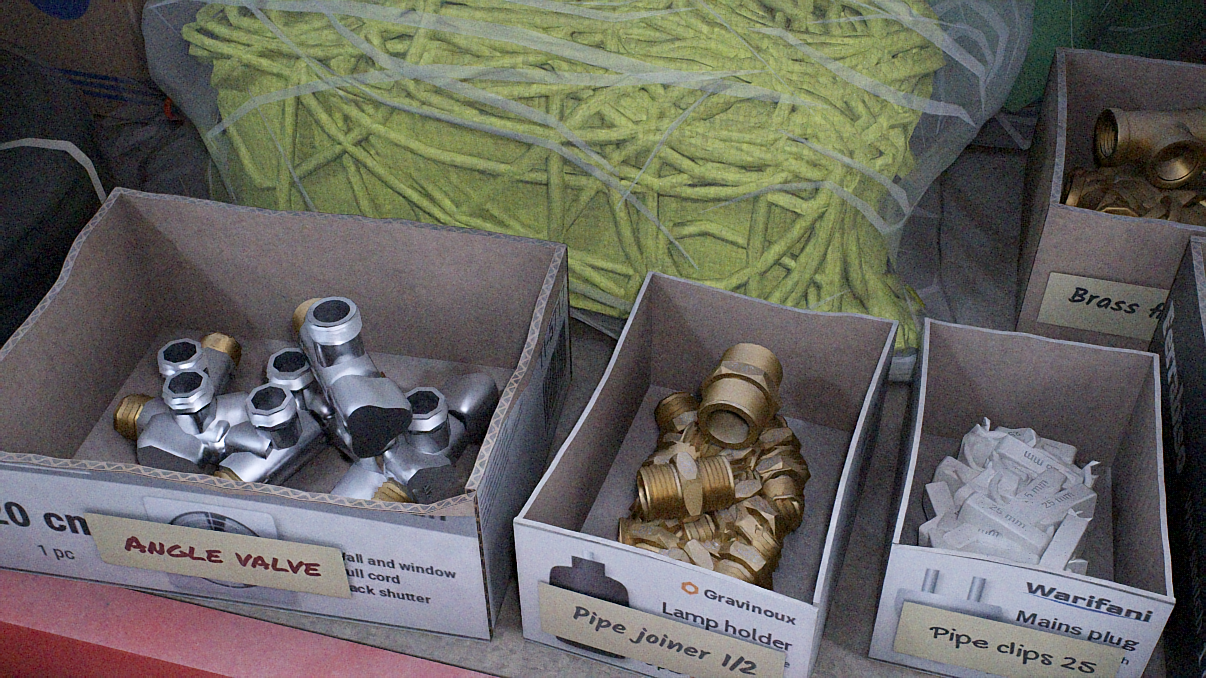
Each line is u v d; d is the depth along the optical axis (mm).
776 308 528
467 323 575
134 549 482
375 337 592
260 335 606
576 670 472
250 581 482
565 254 536
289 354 536
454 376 555
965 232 673
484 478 439
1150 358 502
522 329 571
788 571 503
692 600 431
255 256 571
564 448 464
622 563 432
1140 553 462
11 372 498
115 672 493
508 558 495
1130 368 507
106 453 551
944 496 500
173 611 493
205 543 471
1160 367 560
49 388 525
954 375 533
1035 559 466
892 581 442
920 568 435
